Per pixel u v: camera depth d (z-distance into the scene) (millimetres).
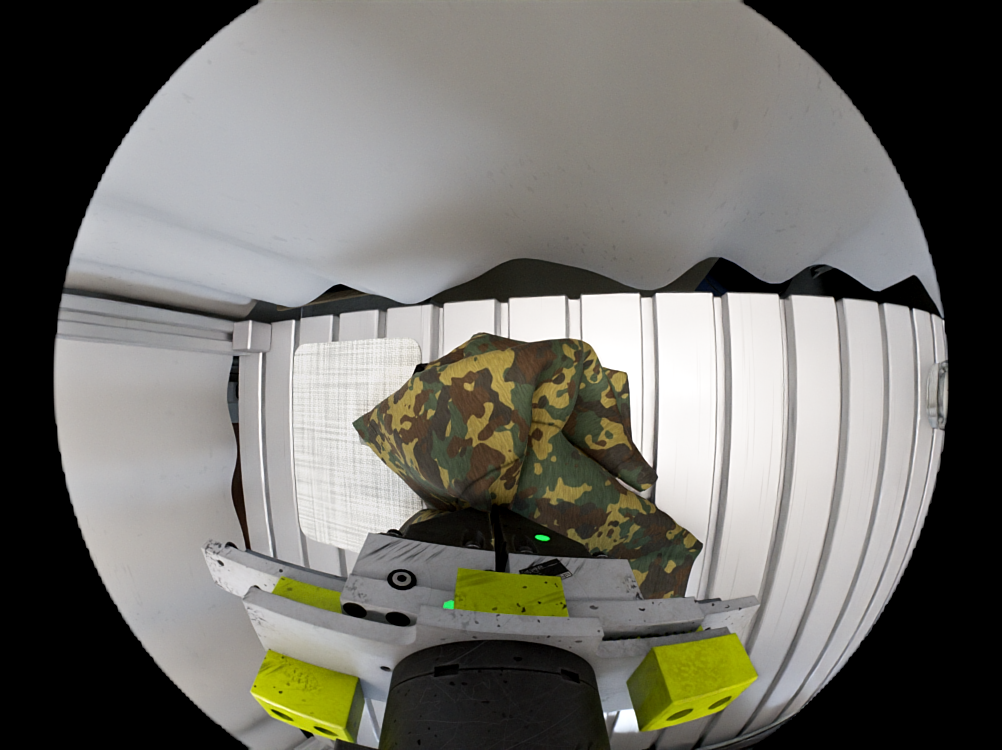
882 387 167
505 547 132
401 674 71
